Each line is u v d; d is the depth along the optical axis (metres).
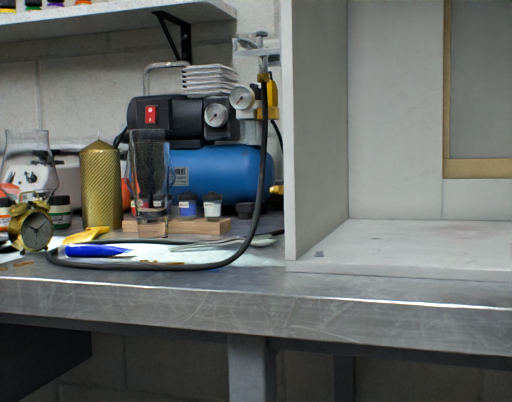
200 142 1.038
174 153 1.052
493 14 0.804
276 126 1.067
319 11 0.663
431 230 0.747
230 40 1.172
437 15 0.815
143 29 1.233
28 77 1.344
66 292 0.559
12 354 1.047
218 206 0.848
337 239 0.693
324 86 0.695
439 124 0.830
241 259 0.643
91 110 1.298
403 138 0.849
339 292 0.487
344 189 0.846
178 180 1.032
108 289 0.542
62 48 1.305
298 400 1.210
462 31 0.819
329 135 0.729
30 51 1.334
